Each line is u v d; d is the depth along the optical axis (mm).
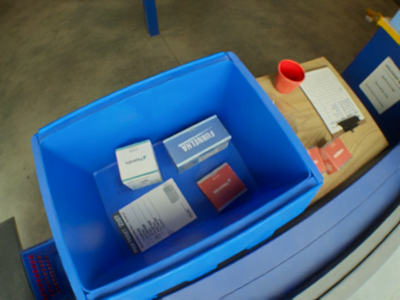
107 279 376
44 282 896
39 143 443
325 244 528
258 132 522
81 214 457
